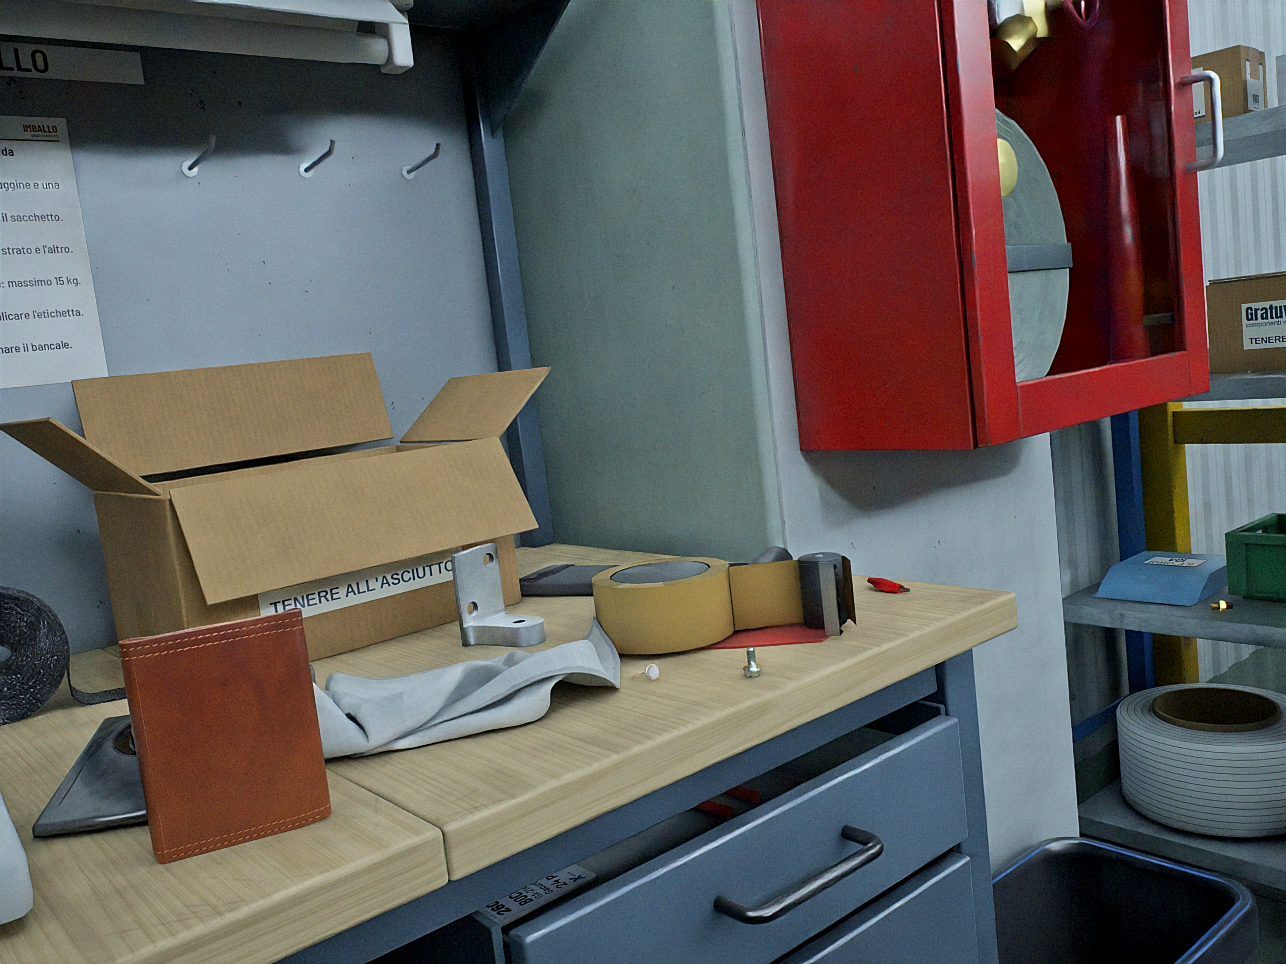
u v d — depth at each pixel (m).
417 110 1.234
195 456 1.015
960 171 0.917
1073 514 2.215
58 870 0.532
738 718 0.657
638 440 1.225
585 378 1.283
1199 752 1.891
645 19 1.111
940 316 0.952
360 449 1.194
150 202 1.053
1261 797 1.866
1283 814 1.871
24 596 0.804
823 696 0.706
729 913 0.651
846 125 0.996
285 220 1.138
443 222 1.256
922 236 0.953
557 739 0.635
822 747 0.916
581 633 0.874
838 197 1.016
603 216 1.211
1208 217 2.610
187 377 1.029
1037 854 1.331
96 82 1.022
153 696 0.518
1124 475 2.240
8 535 0.980
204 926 0.460
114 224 1.033
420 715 0.651
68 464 0.890
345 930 0.500
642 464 1.227
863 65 0.972
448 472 0.946
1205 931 1.239
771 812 0.696
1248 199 2.754
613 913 0.613
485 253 1.286
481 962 0.598
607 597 0.786
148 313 1.053
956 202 0.929
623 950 0.618
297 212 1.146
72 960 0.442
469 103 1.262
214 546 0.804
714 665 0.745
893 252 0.979
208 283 1.089
